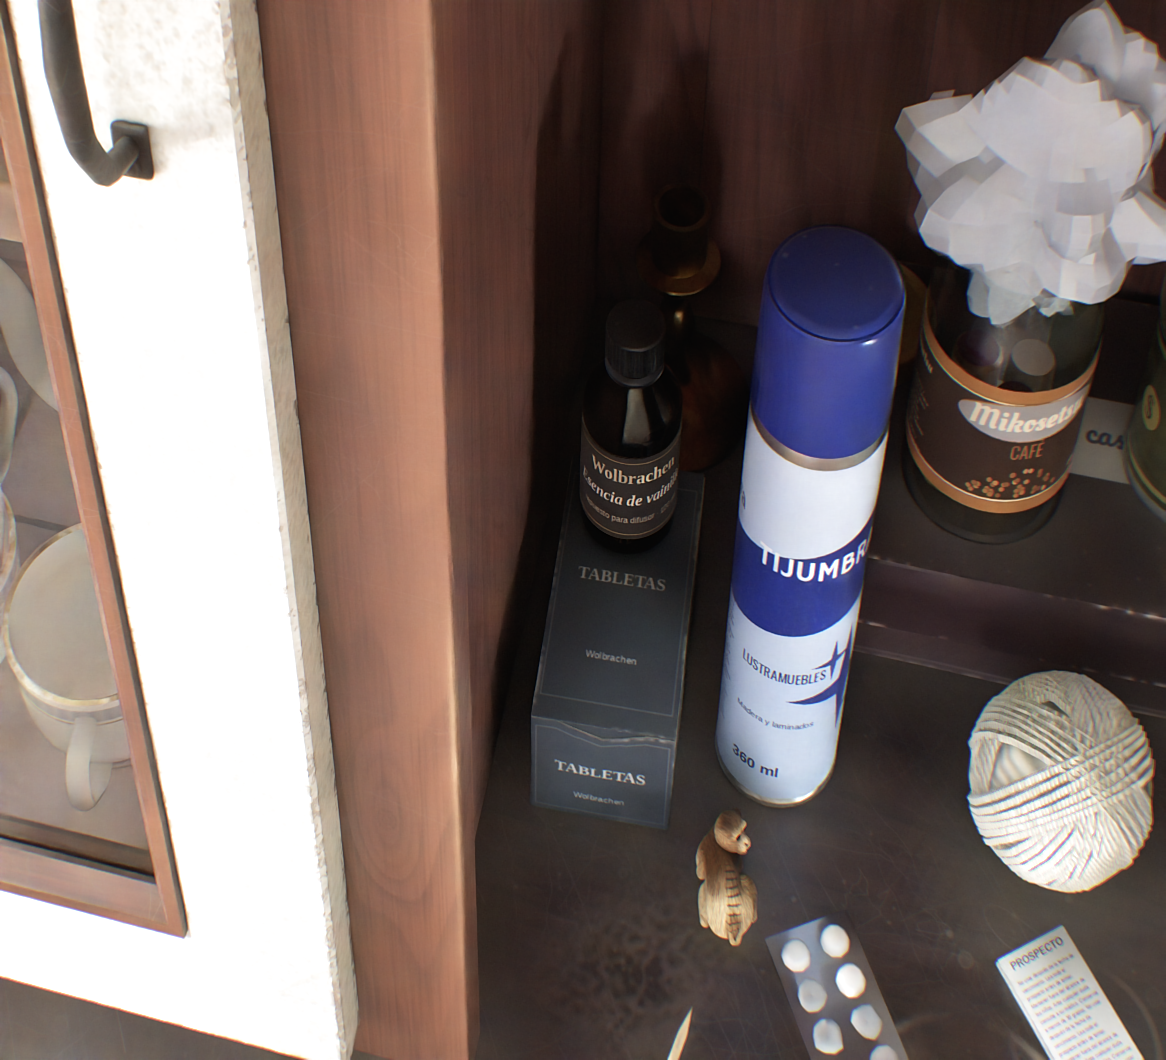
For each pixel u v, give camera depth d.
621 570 0.873
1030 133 0.752
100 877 0.740
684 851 0.854
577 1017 0.809
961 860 0.847
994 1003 0.807
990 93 0.755
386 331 0.543
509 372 0.792
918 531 0.876
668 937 0.830
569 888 0.845
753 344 1.033
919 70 0.916
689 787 0.873
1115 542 0.868
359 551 0.605
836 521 0.750
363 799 0.689
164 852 0.702
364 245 0.525
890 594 0.878
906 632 0.895
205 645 0.621
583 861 0.853
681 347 0.974
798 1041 0.800
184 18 0.466
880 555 0.869
